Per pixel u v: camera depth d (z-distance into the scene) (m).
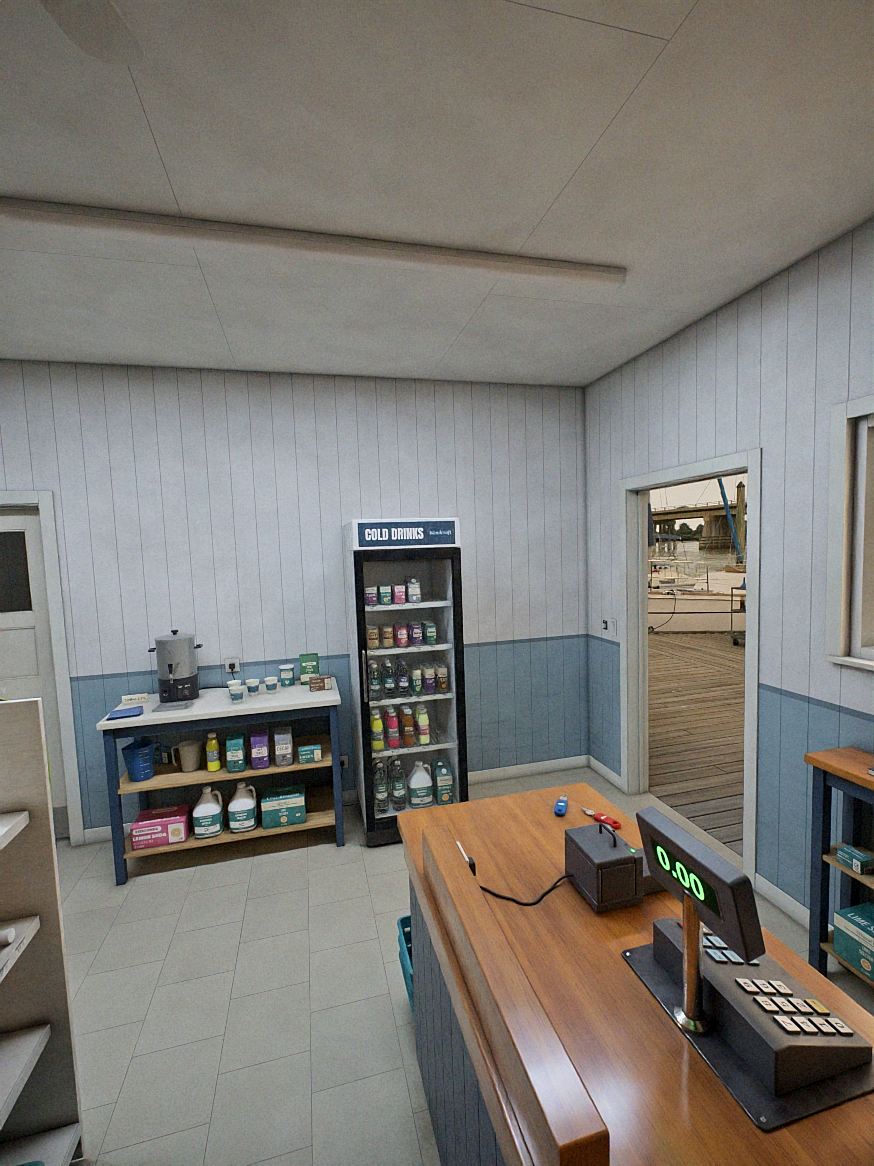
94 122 1.371
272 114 1.365
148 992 2.096
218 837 2.935
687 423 2.863
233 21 1.124
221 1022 1.950
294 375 3.338
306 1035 1.885
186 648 3.029
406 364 3.249
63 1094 1.480
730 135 1.491
